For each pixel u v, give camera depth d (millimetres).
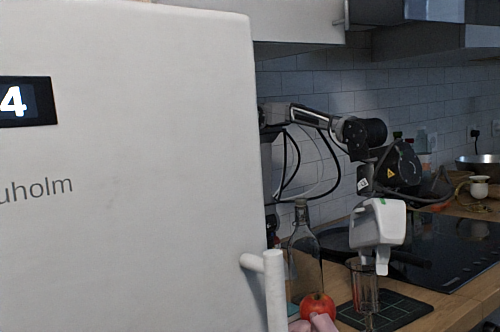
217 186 501
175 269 470
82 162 400
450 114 2144
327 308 844
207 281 499
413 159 763
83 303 409
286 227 1445
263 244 554
